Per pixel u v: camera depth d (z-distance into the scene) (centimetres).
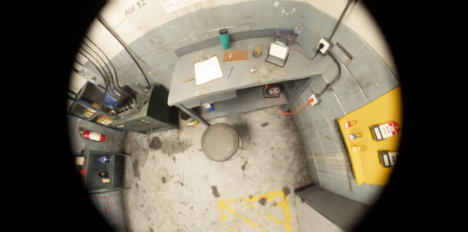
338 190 55.3
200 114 157.7
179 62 86.5
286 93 142.4
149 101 94.3
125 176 125.7
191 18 61.8
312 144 97.3
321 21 48.4
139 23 49.7
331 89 60.7
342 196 48.8
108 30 38.3
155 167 130.2
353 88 42.5
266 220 88.6
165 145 143.6
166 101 127.1
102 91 90.3
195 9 56.1
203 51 87.7
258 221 89.4
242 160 123.8
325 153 76.4
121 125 95.9
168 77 114.3
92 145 87.9
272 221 86.9
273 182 107.7
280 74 65.4
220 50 84.4
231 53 78.7
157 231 85.5
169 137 148.4
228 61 75.1
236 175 117.0
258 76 66.6
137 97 100.6
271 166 116.0
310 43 68.8
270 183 107.7
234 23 72.8
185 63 84.0
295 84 113.3
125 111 82.9
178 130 150.5
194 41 81.7
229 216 95.9
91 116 81.5
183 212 100.6
